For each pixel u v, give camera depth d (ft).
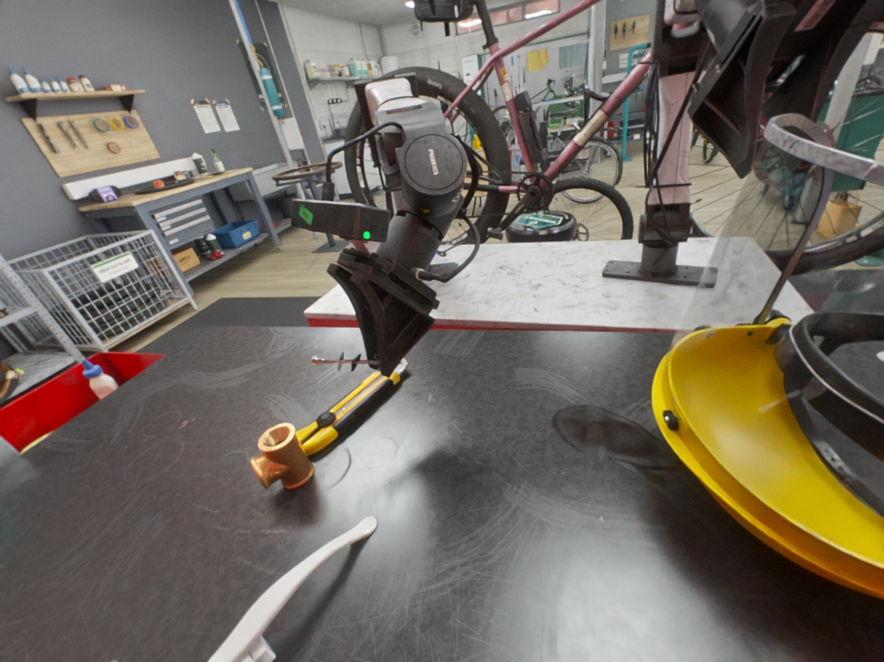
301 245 14.531
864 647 0.772
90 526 1.305
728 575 0.907
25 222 9.110
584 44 22.898
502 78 3.958
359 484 1.281
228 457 1.480
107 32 10.679
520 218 6.569
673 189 2.129
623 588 0.915
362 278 1.094
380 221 0.980
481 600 0.938
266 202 16.108
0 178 8.723
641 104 23.780
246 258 14.147
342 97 21.263
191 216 11.007
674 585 0.906
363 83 1.799
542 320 2.251
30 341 9.108
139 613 1.037
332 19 20.416
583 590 0.924
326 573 1.050
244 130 15.032
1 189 8.738
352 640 0.909
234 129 14.587
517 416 1.434
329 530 1.156
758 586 0.881
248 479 1.372
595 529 1.041
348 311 2.741
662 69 1.967
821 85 1.040
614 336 1.767
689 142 2.045
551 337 1.836
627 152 20.234
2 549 1.281
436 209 1.125
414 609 0.944
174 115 12.429
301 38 18.125
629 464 1.193
